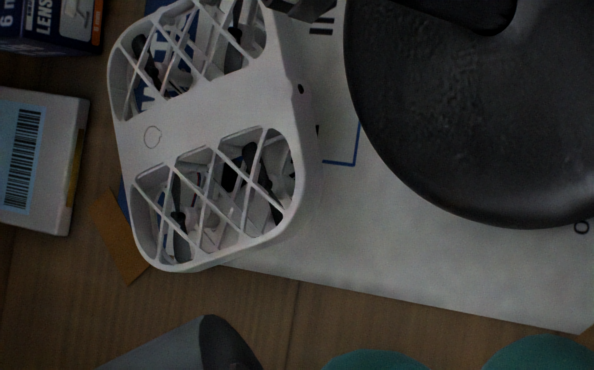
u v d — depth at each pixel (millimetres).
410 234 571
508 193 514
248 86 580
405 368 157
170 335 123
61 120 687
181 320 642
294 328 604
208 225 626
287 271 607
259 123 576
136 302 660
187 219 612
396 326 573
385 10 549
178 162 601
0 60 731
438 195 535
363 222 586
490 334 547
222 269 630
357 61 559
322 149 601
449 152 528
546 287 533
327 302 594
